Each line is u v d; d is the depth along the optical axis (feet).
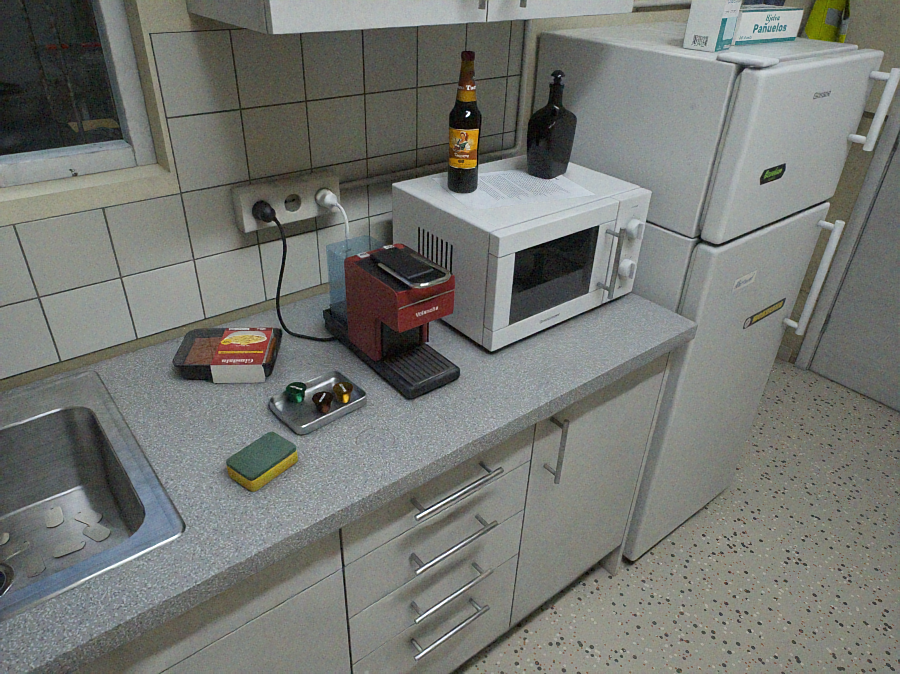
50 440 3.812
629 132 4.953
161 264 4.208
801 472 7.868
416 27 4.624
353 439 3.640
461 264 4.316
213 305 4.566
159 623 2.775
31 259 3.722
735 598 6.325
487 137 5.492
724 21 4.481
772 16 4.963
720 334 5.376
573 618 6.083
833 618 6.172
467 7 3.565
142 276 4.163
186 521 3.104
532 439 4.329
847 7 7.453
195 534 3.040
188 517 3.126
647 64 4.661
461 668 5.635
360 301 4.021
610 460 5.248
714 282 4.881
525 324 4.467
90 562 2.881
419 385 3.939
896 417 8.852
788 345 9.869
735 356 5.800
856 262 8.758
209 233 4.320
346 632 3.933
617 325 4.809
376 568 3.840
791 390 9.313
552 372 4.262
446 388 4.076
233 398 3.923
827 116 4.864
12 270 3.686
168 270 4.253
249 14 3.089
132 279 4.131
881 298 8.653
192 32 3.737
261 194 4.284
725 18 4.473
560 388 4.114
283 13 2.966
